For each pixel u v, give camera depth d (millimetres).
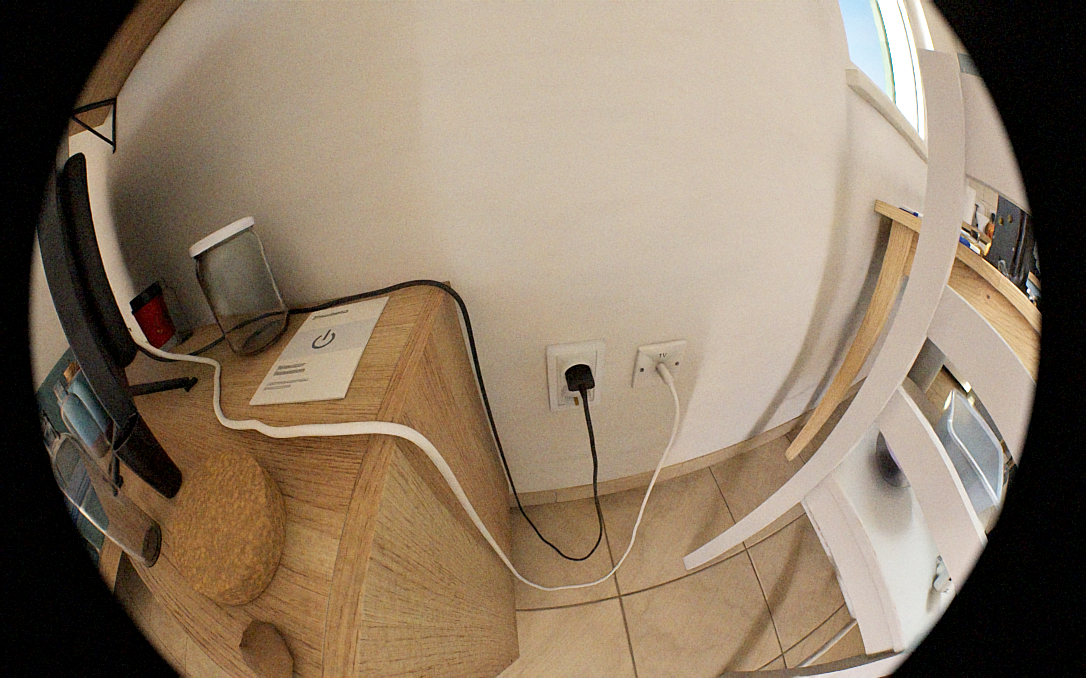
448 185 265
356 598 64
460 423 280
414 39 179
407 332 230
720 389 477
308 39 147
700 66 205
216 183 201
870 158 235
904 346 101
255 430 133
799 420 639
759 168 267
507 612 273
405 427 143
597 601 411
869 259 353
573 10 176
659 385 445
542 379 410
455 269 313
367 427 131
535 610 404
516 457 516
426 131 234
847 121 209
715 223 306
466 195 273
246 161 202
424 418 187
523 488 593
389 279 311
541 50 200
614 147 257
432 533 150
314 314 270
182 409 133
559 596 430
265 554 59
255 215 240
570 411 454
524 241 304
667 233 310
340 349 209
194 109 129
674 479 647
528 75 214
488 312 345
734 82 211
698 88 220
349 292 313
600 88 224
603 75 216
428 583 119
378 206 266
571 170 268
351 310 268
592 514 602
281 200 240
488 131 241
